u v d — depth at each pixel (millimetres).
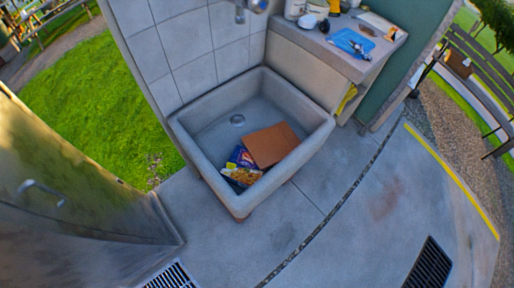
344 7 635
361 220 1021
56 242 230
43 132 323
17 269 166
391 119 1428
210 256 919
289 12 546
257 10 296
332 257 920
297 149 556
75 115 1374
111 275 528
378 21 662
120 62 1741
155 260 781
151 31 370
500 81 943
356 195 1101
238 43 592
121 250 452
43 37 2557
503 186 1082
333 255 926
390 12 676
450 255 842
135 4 298
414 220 1001
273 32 619
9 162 176
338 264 899
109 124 1326
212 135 746
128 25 321
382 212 1041
